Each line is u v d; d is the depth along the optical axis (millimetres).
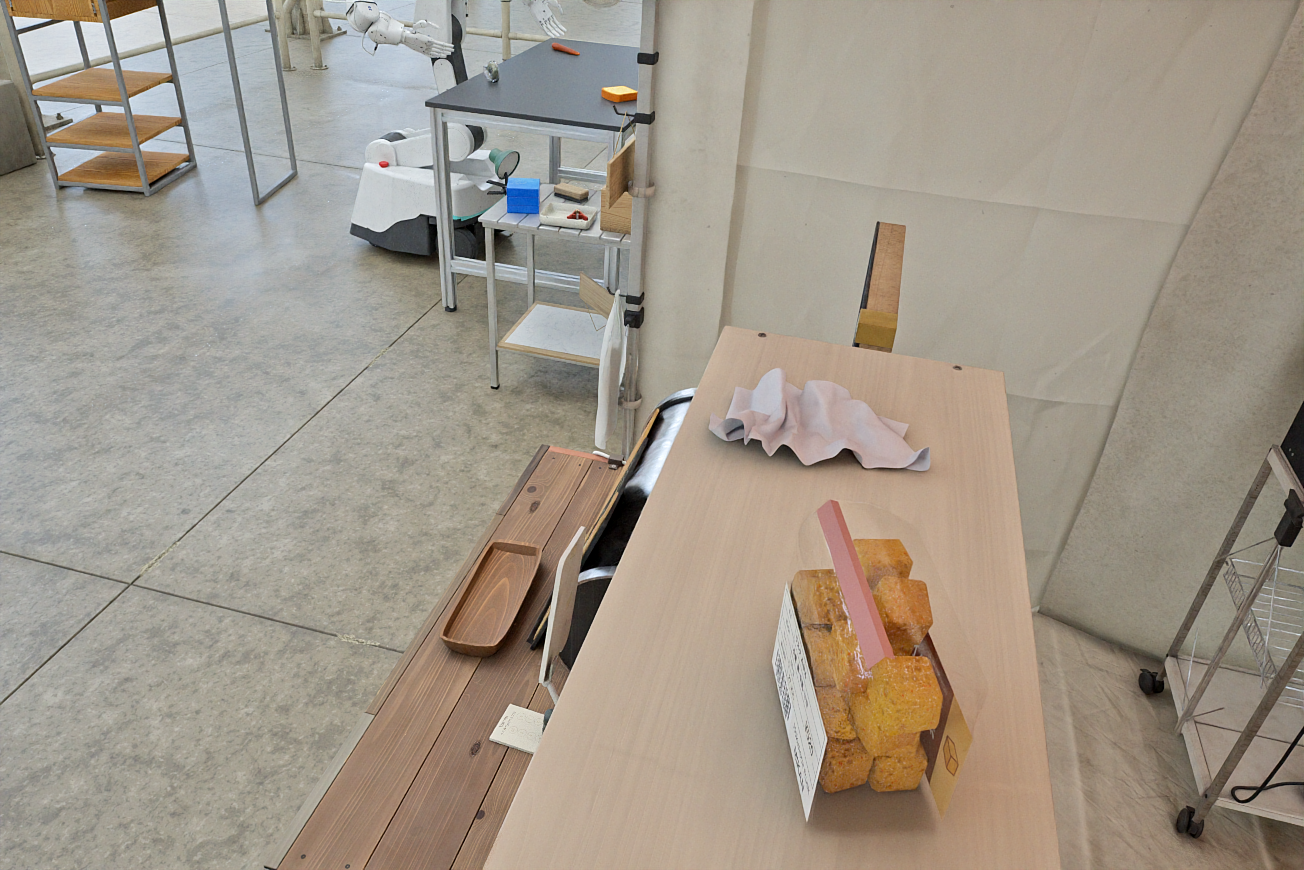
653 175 2096
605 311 3206
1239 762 1931
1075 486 2284
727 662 417
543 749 373
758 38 1947
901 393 627
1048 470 2270
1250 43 1733
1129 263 1984
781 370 585
